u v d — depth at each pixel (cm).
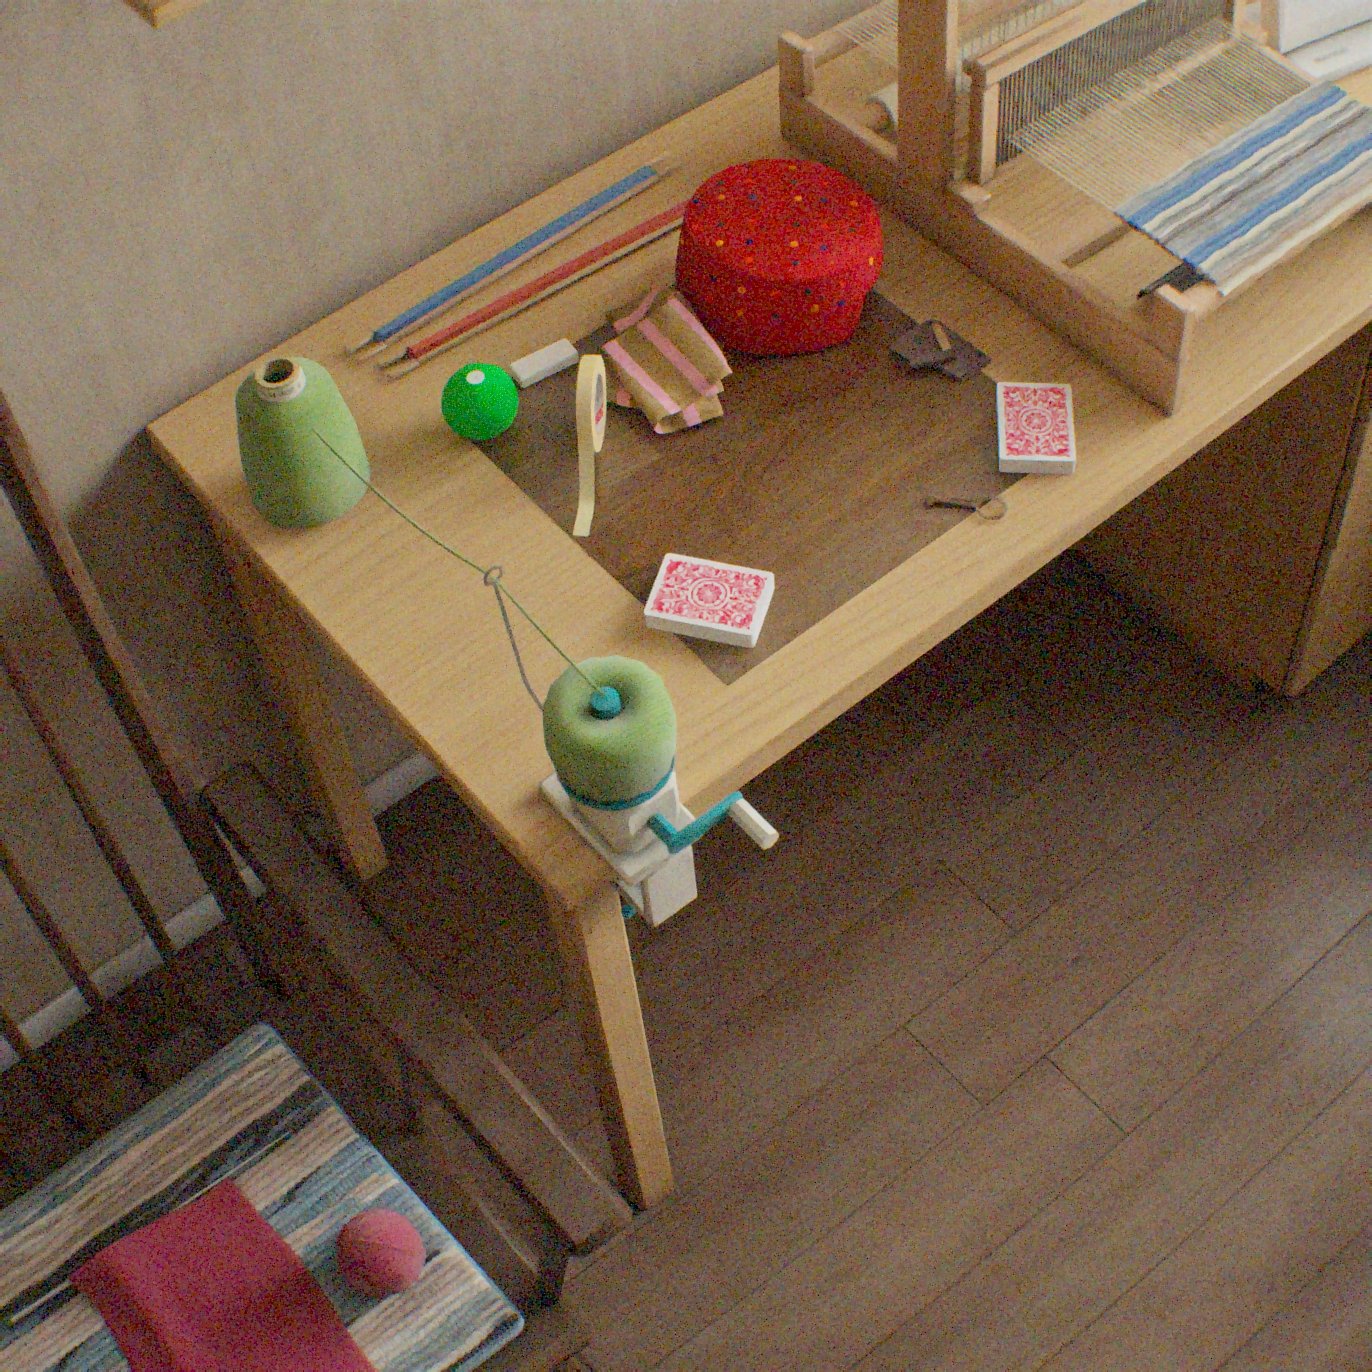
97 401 172.1
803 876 231.1
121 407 174.4
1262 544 221.4
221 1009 176.7
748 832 143.0
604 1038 174.1
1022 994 220.2
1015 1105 212.4
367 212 179.2
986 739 240.2
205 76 157.3
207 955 229.9
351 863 230.6
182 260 168.4
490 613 161.9
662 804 143.8
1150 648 246.3
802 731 154.9
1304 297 177.3
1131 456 167.2
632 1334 200.2
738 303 173.0
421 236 185.7
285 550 167.4
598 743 136.4
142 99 154.6
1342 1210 201.4
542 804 151.0
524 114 184.0
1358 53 196.8
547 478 169.8
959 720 242.1
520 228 188.8
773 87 199.2
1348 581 221.4
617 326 179.2
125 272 165.0
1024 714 241.9
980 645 248.4
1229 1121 209.0
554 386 176.1
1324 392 197.8
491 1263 161.2
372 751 232.2
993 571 161.0
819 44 185.3
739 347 176.5
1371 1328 193.0
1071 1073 214.0
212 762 214.2
